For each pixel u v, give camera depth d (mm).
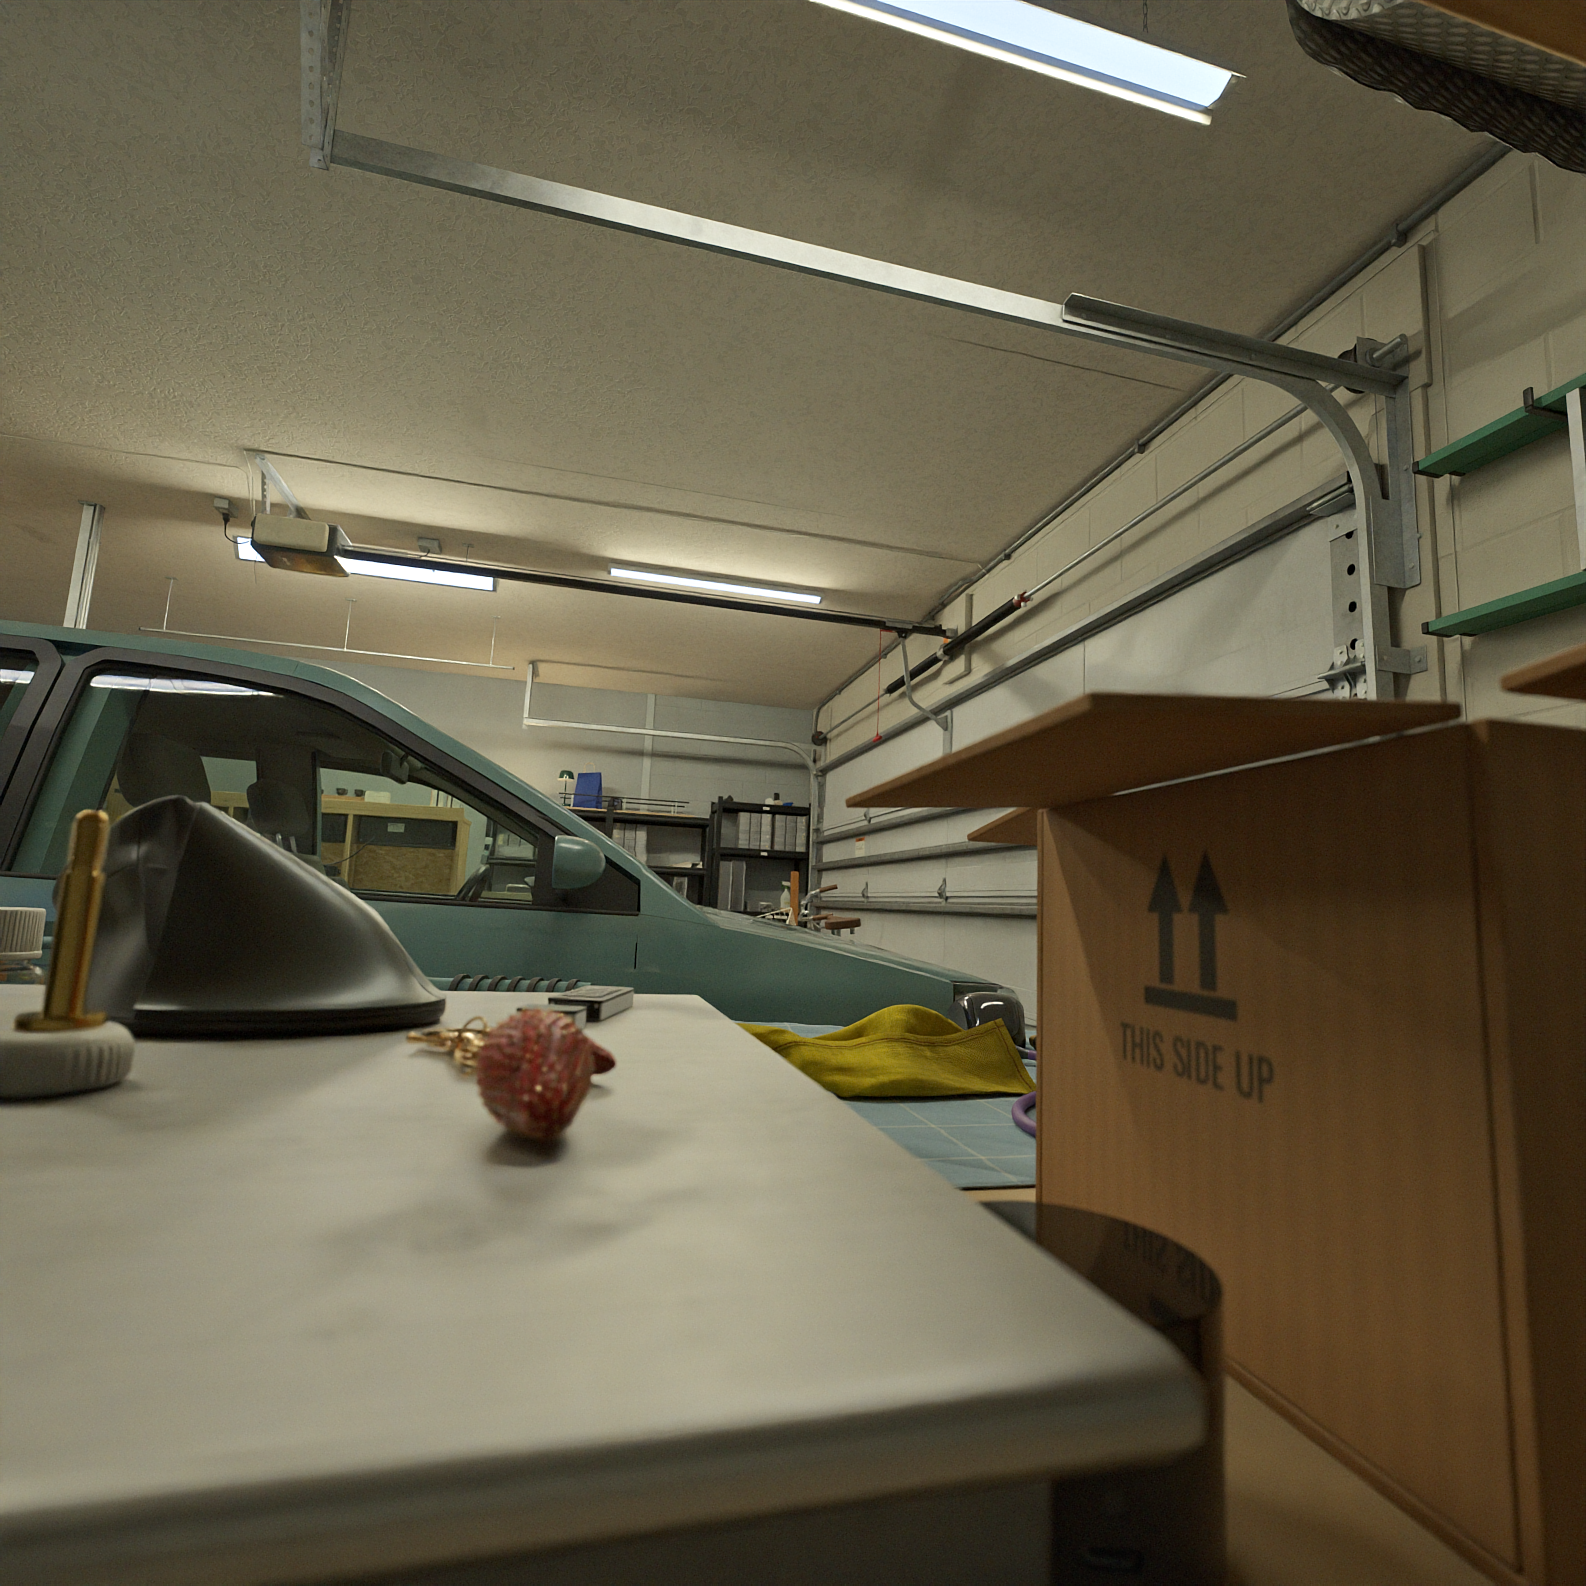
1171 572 2651
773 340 2598
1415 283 2001
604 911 1612
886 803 250
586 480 3524
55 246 2343
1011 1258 97
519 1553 61
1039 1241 144
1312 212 2047
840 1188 119
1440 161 1896
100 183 2123
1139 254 2199
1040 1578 79
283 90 1852
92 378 2958
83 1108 142
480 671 6646
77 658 1584
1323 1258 158
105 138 1992
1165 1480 113
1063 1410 72
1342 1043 158
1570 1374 123
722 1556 72
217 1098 153
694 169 2004
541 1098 128
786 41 1698
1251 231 2111
